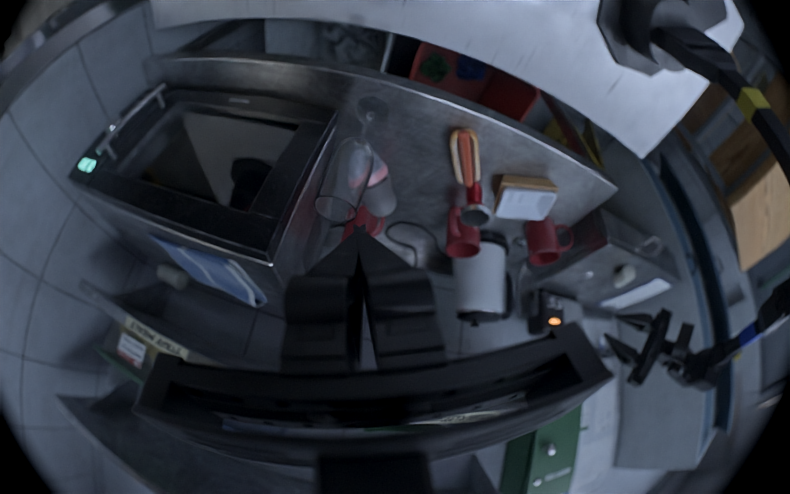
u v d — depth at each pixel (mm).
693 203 1145
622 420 572
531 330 667
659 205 738
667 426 334
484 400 68
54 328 179
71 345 225
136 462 152
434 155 455
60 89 131
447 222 581
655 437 357
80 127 225
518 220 571
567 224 543
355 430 504
